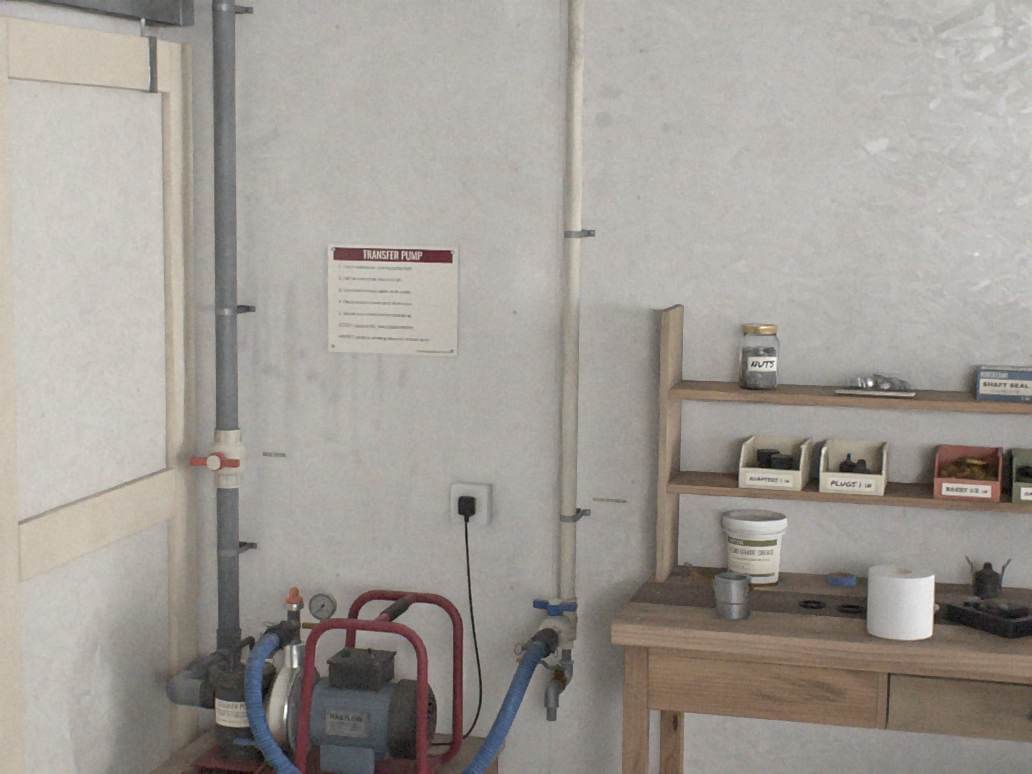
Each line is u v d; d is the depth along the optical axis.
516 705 3.484
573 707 3.983
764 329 3.652
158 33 4.035
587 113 3.820
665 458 3.680
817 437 3.778
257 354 4.073
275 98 3.991
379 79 3.926
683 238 3.800
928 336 3.697
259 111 4.004
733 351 3.801
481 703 3.994
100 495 3.683
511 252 3.897
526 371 3.920
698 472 3.831
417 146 3.922
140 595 3.927
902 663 3.247
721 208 3.772
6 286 3.292
